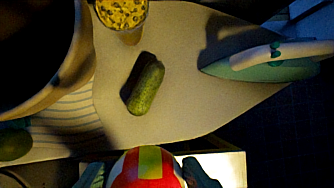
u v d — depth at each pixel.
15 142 0.308
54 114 0.372
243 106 0.421
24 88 0.303
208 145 1.313
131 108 0.342
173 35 0.405
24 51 0.338
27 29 0.324
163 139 0.397
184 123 0.403
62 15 0.314
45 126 0.369
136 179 0.101
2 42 0.297
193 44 0.410
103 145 0.382
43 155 0.368
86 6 0.199
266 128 1.368
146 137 0.393
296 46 0.283
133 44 0.377
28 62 0.347
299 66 0.355
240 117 1.346
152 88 0.349
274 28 1.390
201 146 1.307
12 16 0.292
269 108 1.376
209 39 0.414
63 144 0.372
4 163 0.360
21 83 0.309
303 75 0.374
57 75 0.172
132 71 0.393
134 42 0.363
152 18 0.400
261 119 1.367
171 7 0.406
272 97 1.381
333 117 1.437
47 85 0.171
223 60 0.365
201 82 0.410
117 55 0.390
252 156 1.351
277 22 1.397
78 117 0.377
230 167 0.439
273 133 1.374
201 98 0.409
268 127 1.371
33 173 0.672
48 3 0.290
